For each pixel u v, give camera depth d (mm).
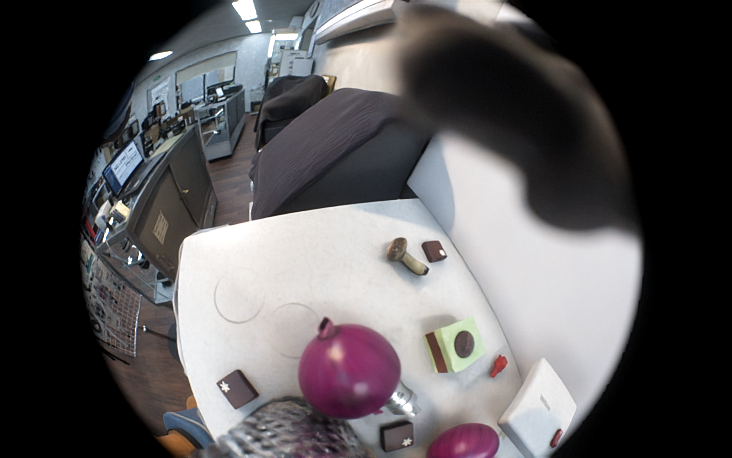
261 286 162
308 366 86
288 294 166
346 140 234
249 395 90
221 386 84
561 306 110
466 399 129
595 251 66
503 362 148
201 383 81
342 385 74
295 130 334
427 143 287
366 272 203
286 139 336
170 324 687
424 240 258
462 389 137
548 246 132
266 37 1573
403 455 82
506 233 187
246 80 2455
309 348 99
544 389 67
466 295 218
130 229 232
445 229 281
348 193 320
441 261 242
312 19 678
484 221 215
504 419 66
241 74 2218
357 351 89
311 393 76
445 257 236
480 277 231
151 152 418
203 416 57
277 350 131
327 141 255
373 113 232
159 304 583
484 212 212
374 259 217
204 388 79
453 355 131
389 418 112
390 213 274
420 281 214
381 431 100
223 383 87
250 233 193
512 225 177
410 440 90
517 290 176
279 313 152
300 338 144
